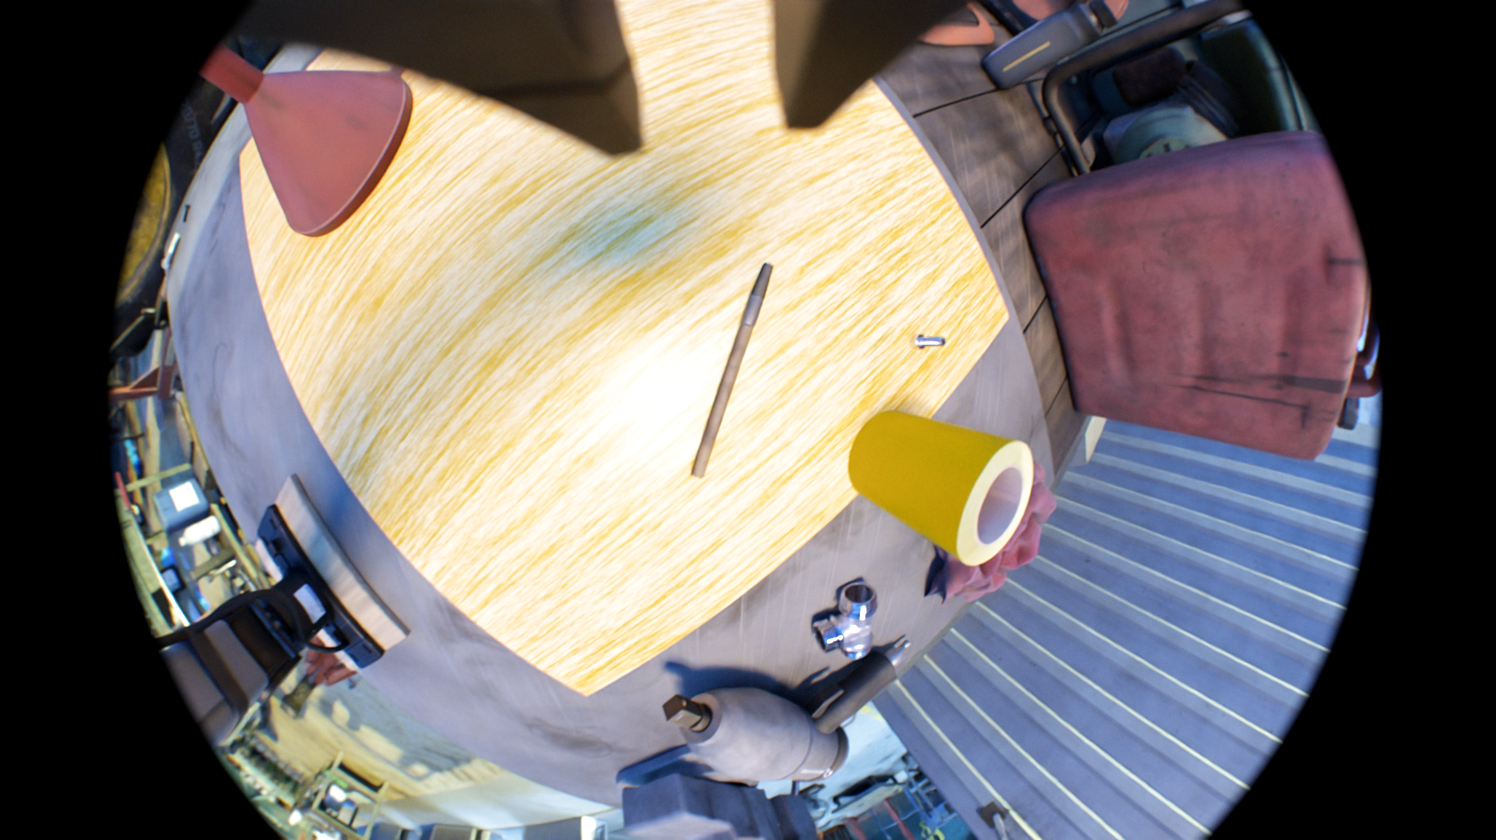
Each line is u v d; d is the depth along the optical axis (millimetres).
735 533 236
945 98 244
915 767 1895
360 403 145
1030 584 1165
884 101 223
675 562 227
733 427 225
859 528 269
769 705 219
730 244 208
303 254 104
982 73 258
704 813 178
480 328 171
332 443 137
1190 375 161
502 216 164
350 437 143
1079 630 789
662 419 212
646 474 213
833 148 217
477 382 175
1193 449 755
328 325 126
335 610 122
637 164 183
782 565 253
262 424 100
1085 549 1036
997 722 749
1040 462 355
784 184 211
